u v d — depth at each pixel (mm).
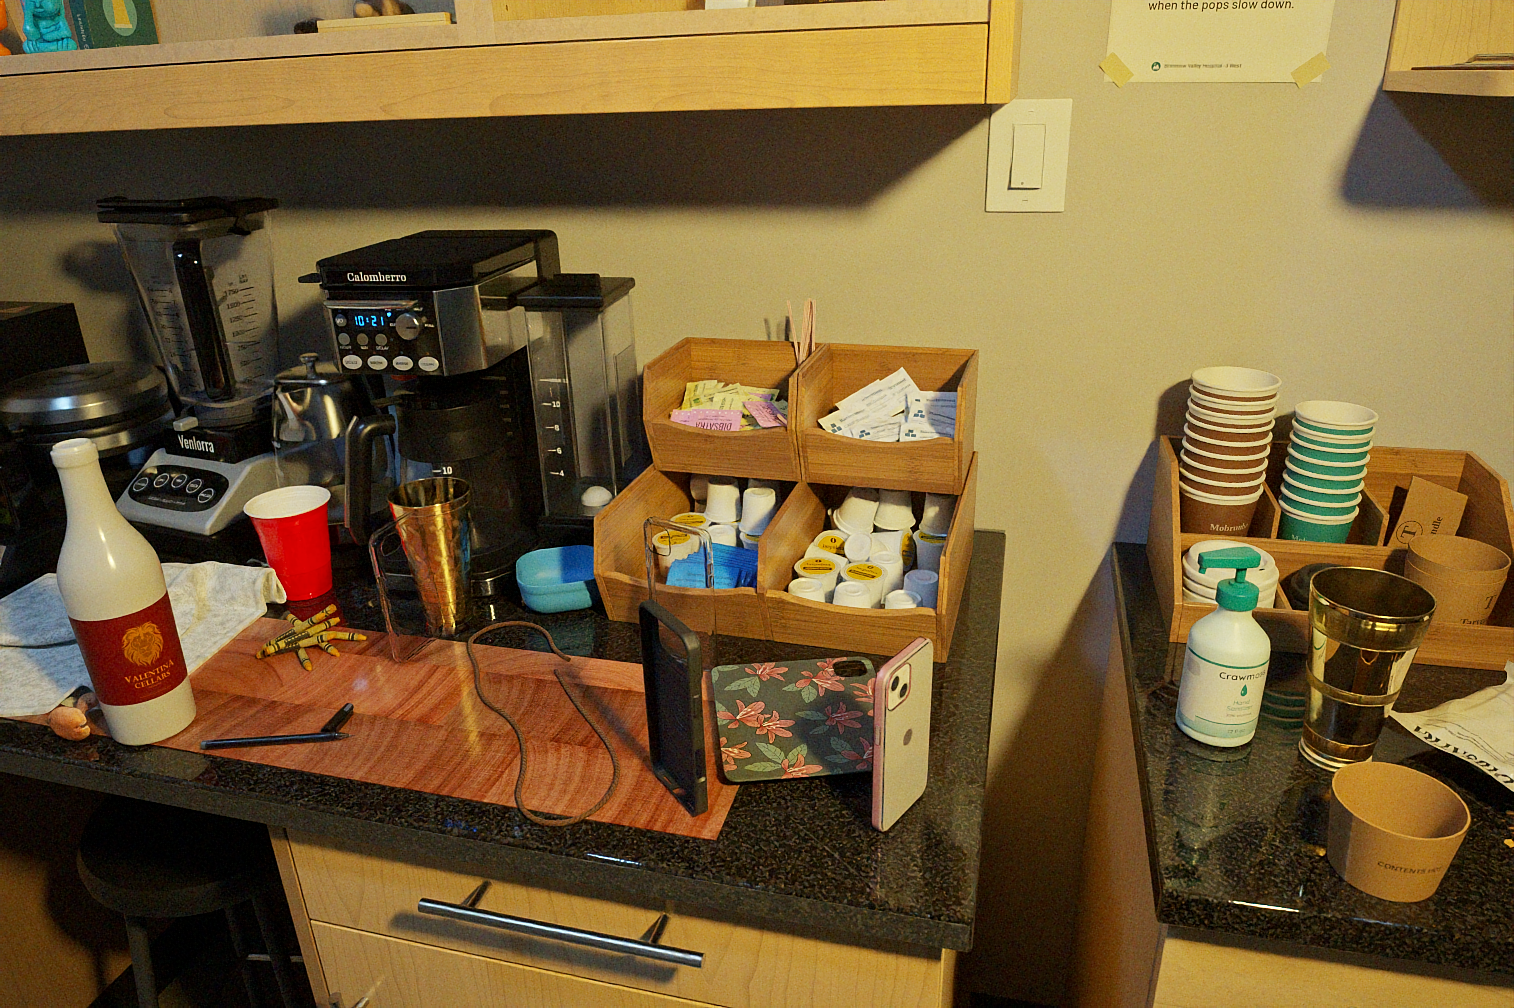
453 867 863
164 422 1332
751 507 1194
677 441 1166
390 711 971
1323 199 1077
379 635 1108
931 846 780
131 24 1303
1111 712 1244
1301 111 1052
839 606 1018
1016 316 1208
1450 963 689
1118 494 1256
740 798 840
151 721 920
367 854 886
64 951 1580
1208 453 1090
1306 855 755
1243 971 765
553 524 1241
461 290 1051
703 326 1316
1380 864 700
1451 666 984
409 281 1037
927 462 1088
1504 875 727
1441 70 874
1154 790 831
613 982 864
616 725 939
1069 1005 1469
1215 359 1167
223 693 1008
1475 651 972
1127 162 1114
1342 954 737
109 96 1052
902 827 801
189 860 1205
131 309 1548
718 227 1262
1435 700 933
